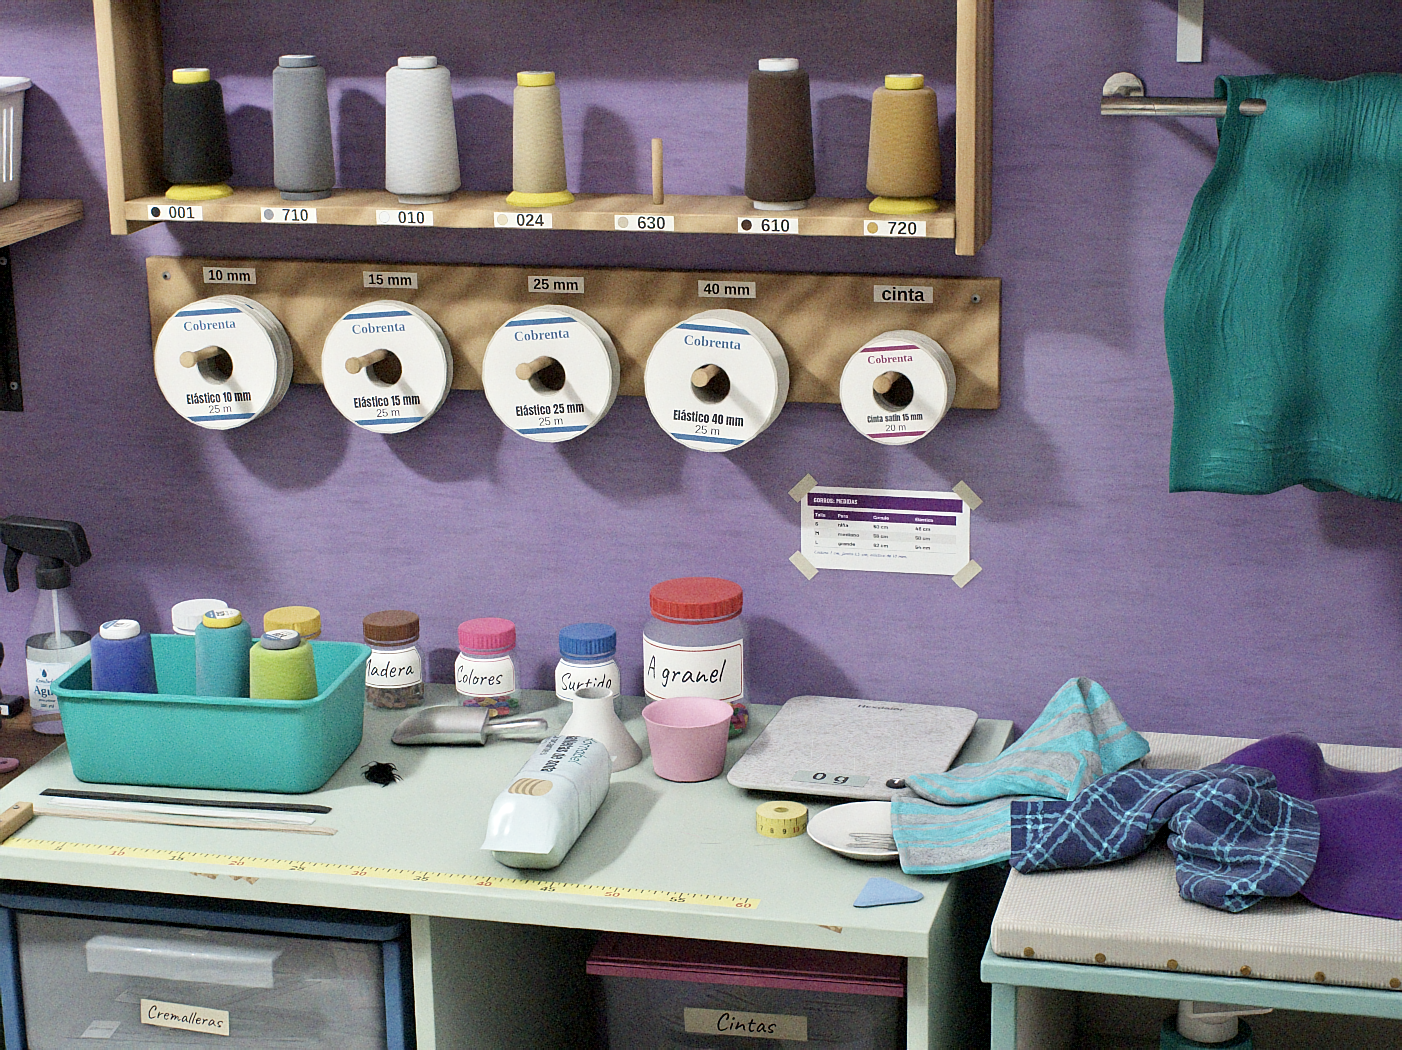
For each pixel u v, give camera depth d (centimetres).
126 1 233.2
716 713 228.3
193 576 254.1
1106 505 231.1
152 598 255.8
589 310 235.8
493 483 244.2
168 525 253.3
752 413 228.4
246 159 241.7
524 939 231.9
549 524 244.0
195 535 252.9
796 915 198.3
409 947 212.8
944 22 223.6
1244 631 231.1
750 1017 229.0
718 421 229.3
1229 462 215.2
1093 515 231.6
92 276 248.4
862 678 240.6
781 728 231.6
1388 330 208.7
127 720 223.8
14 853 212.6
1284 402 212.4
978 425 231.9
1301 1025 236.9
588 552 243.8
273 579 252.1
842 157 228.7
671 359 229.3
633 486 241.0
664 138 232.0
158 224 245.5
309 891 206.7
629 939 234.1
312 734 221.7
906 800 213.3
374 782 226.0
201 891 209.1
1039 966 191.7
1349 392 211.3
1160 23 219.4
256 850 212.2
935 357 225.5
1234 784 198.5
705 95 230.1
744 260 233.1
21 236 235.8
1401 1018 186.2
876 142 220.0
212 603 248.6
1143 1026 240.5
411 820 217.7
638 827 215.4
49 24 242.9
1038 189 225.4
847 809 214.3
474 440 243.6
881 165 219.8
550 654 247.3
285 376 241.9
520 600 246.6
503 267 236.7
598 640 236.4
